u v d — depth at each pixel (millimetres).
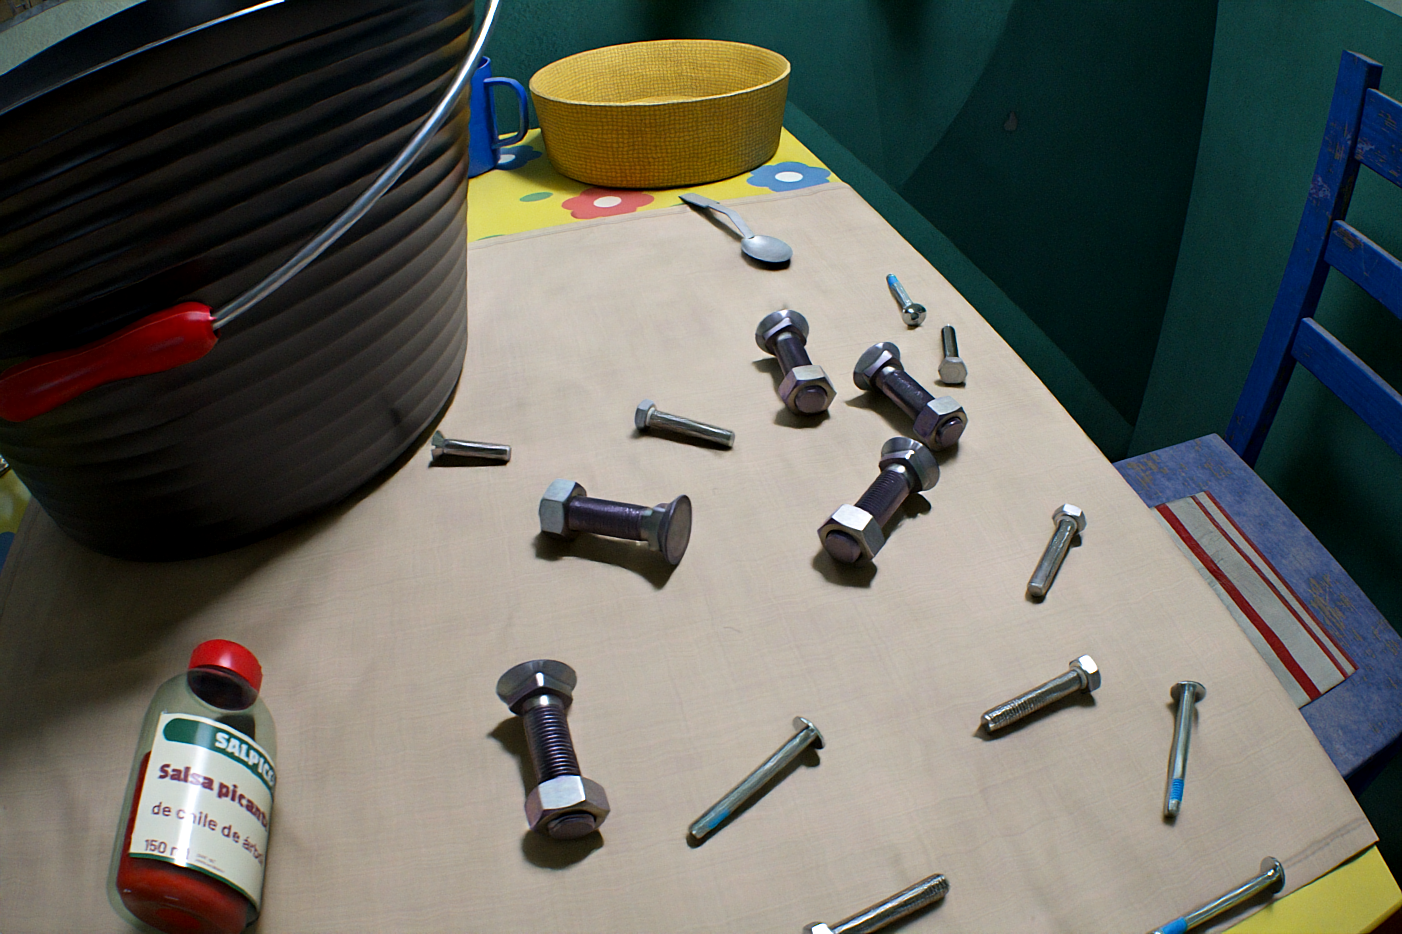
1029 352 1123
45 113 192
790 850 263
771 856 261
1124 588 332
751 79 709
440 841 267
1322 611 673
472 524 377
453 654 325
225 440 319
